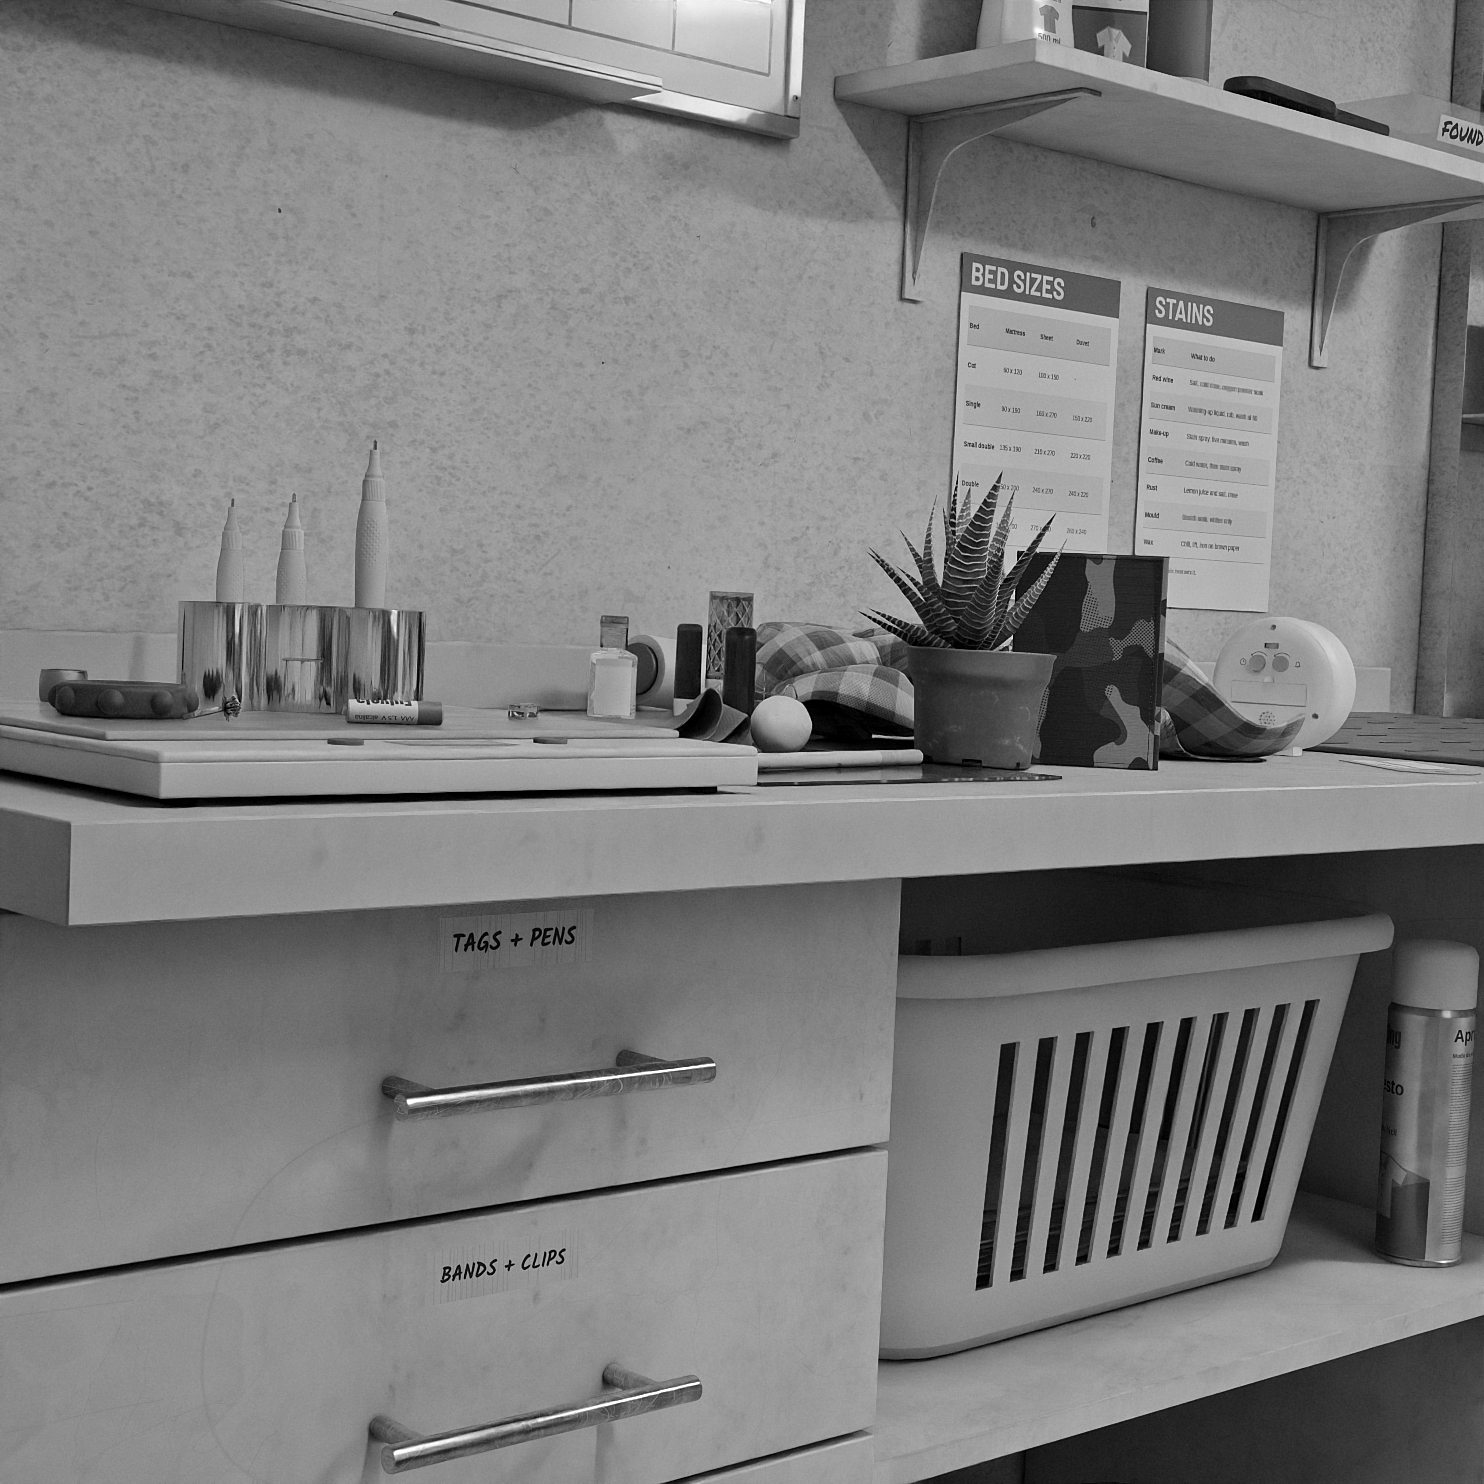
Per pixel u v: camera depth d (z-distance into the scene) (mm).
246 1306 1006
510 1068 1087
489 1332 1090
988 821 1164
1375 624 2543
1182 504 2313
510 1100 1034
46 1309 946
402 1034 1047
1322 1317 1654
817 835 1089
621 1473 1148
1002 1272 1539
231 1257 1000
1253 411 2375
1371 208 2377
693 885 1043
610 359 1850
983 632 1350
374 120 1697
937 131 2029
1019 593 1421
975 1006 1461
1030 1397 1457
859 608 2044
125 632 1583
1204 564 2342
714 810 1048
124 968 958
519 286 1789
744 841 1060
